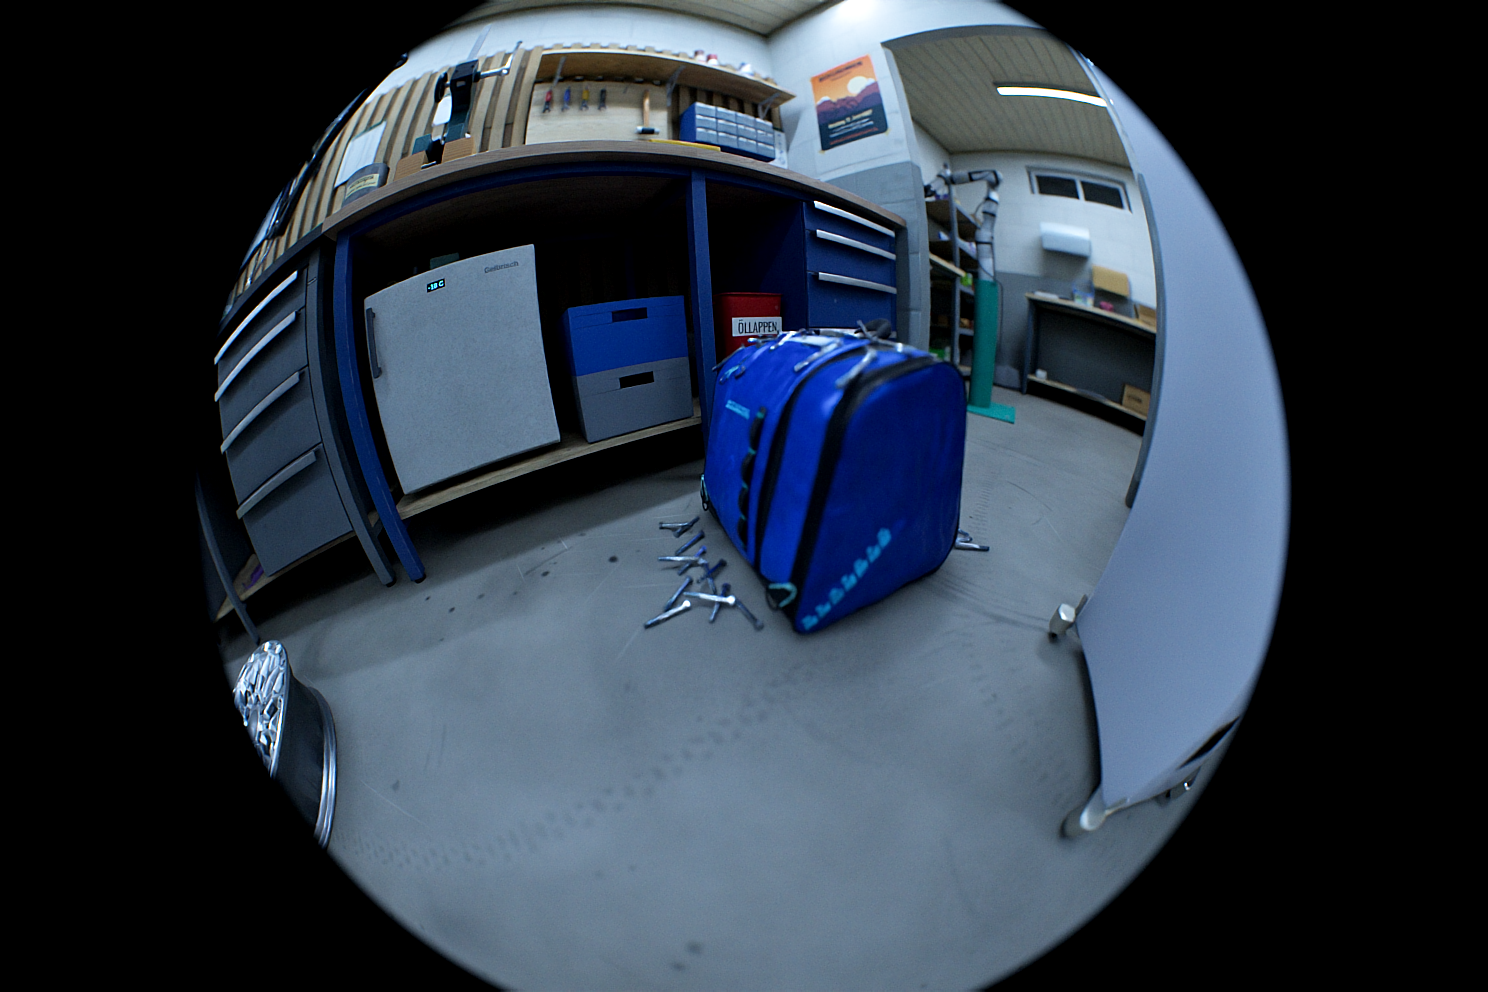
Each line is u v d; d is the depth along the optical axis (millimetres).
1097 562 486
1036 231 1777
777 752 319
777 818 245
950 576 551
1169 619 129
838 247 936
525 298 574
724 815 251
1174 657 100
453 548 694
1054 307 1868
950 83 843
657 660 447
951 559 592
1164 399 168
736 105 989
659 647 468
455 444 588
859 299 1072
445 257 441
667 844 216
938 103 1182
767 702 383
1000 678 345
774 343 592
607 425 800
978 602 482
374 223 227
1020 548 586
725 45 735
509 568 632
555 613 524
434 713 297
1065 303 1583
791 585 437
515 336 595
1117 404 1589
